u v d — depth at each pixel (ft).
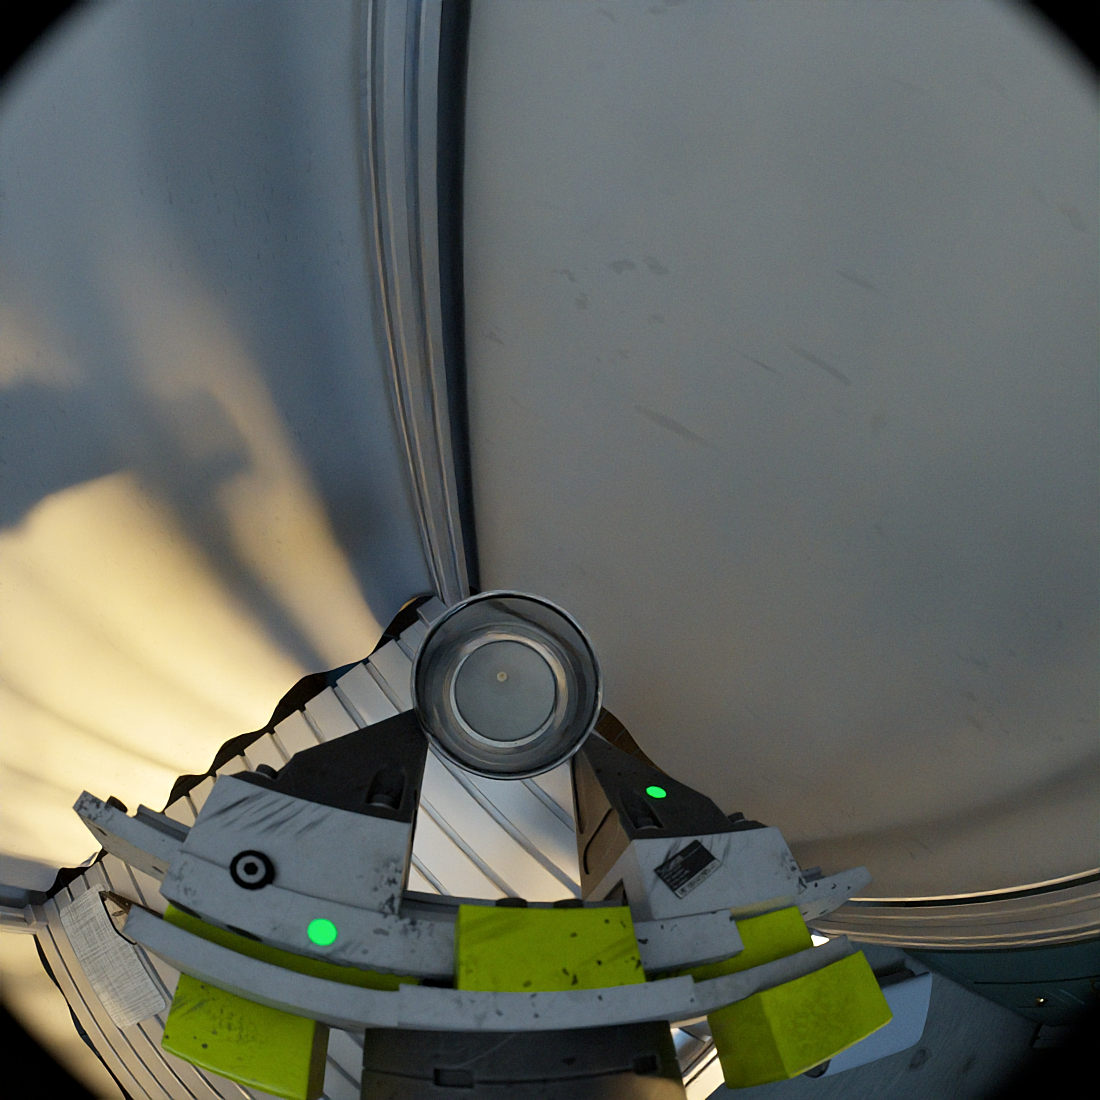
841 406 0.431
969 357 0.274
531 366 0.724
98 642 0.639
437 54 0.379
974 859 0.490
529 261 0.589
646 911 0.213
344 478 1.058
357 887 0.181
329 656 1.390
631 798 0.336
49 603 0.497
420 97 0.429
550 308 0.620
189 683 0.910
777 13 0.179
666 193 0.416
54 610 0.514
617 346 0.609
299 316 0.702
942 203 0.218
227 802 0.195
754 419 0.533
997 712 0.393
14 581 0.411
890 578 0.453
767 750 0.846
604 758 0.401
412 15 0.309
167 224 0.365
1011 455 0.271
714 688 0.889
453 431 1.141
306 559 1.027
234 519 0.815
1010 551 0.308
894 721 0.547
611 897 0.268
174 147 0.291
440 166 0.616
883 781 0.627
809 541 0.552
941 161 0.191
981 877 0.455
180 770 1.039
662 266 0.489
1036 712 0.332
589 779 0.375
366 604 1.392
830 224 0.319
